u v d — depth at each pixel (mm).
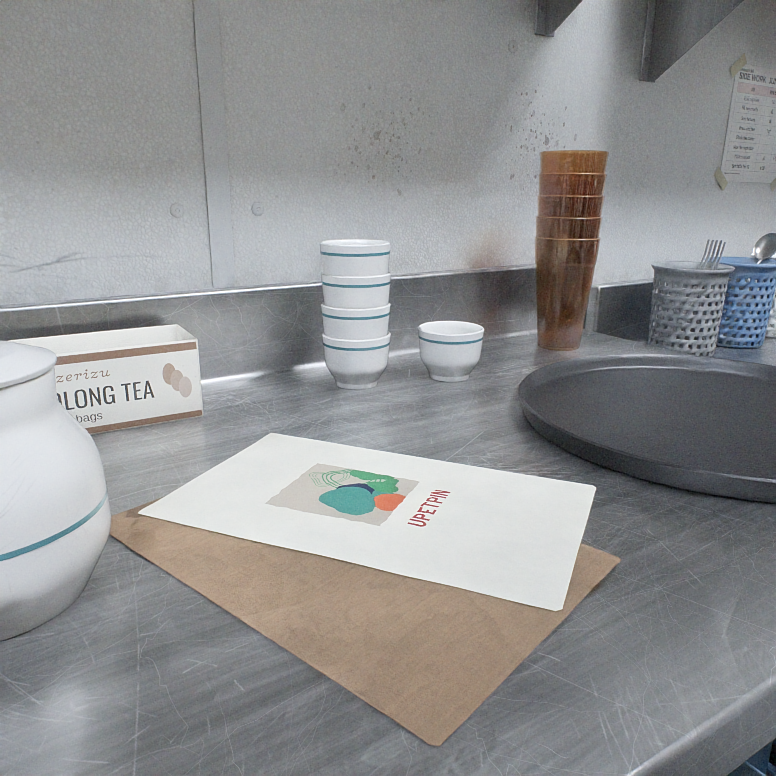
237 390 712
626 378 747
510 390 718
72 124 636
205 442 571
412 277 847
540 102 928
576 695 292
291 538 412
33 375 314
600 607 353
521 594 358
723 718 282
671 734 272
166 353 599
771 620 343
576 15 923
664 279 994
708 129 1134
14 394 307
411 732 272
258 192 748
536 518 441
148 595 360
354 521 433
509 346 910
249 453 544
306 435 588
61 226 653
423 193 864
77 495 328
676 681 301
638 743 267
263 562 390
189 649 319
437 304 879
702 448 552
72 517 326
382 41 781
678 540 419
